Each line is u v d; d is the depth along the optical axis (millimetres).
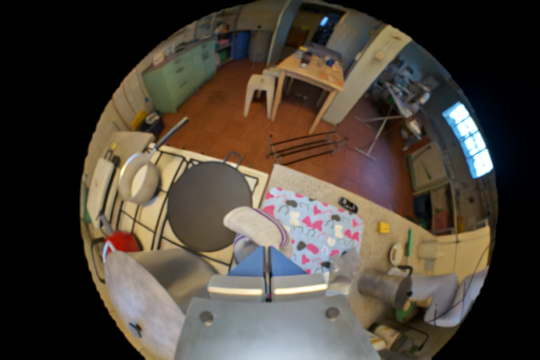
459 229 951
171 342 74
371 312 383
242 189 349
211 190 329
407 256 468
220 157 1249
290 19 745
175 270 163
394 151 2015
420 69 918
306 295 61
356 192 1546
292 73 840
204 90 1370
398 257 447
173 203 295
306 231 386
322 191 426
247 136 1364
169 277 135
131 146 282
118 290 60
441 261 506
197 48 622
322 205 414
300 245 374
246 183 354
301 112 1623
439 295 175
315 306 50
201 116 1283
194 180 321
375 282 329
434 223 1352
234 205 336
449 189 1243
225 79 1497
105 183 157
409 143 2083
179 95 1031
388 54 463
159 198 321
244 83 1546
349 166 1603
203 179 328
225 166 349
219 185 336
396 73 1549
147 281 96
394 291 247
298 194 403
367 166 1695
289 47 2346
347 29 793
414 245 505
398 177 1869
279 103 1565
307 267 366
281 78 900
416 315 445
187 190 312
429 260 534
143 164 271
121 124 523
